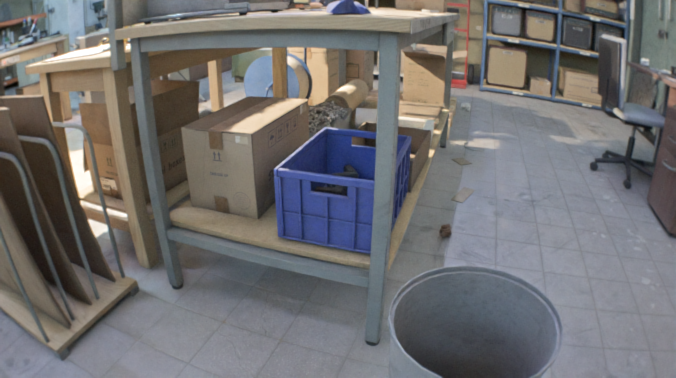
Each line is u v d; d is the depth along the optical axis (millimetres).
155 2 1056
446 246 1629
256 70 2674
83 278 1311
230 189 1301
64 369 968
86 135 1121
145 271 1461
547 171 2336
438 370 909
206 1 1004
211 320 1242
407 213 1343
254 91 2742
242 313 1280
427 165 1715
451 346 878
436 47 3268
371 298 1083
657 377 856
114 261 1506
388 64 831
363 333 1202
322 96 3046
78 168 2412
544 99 4272
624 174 2305
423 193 2070
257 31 904
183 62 1513
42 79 1315
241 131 1213
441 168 2366
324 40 861
